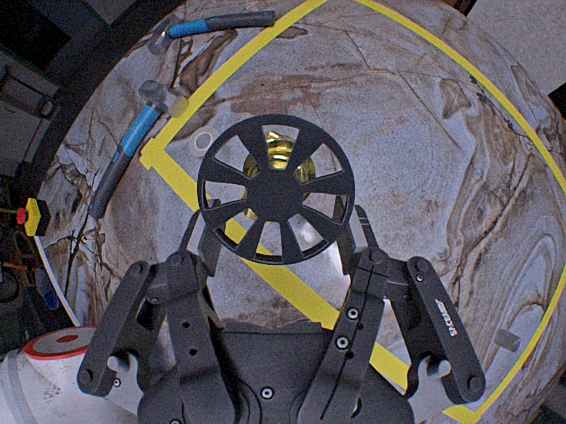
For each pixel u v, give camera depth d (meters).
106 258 0.317
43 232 0.346
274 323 0.272
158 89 0.296
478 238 0.246
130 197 0.321
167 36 0.334
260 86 0.312
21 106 1.095
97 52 1.538
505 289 0.227
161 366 0.284
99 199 0.302
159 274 0.081
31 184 1.473
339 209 0.105
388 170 0.275
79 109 1.436
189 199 0.305
